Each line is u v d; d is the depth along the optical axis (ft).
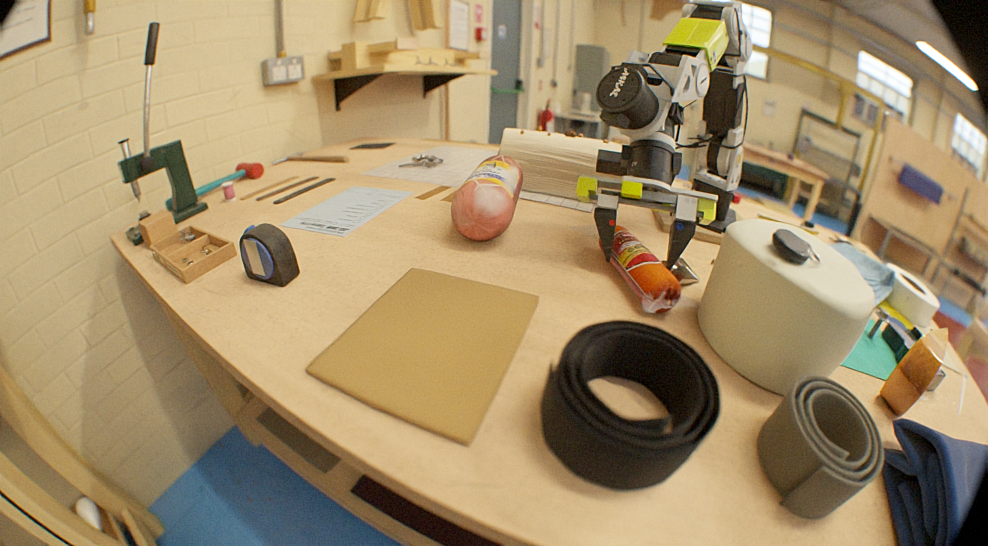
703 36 0.968
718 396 0.600
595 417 0.598
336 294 1.160
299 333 0.982
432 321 1.019
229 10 2.016
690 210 1.062
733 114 1.337
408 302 1.092
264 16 2.369
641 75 0.898
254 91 2.691
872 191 7.586
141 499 2.209
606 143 1.866
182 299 1.101
